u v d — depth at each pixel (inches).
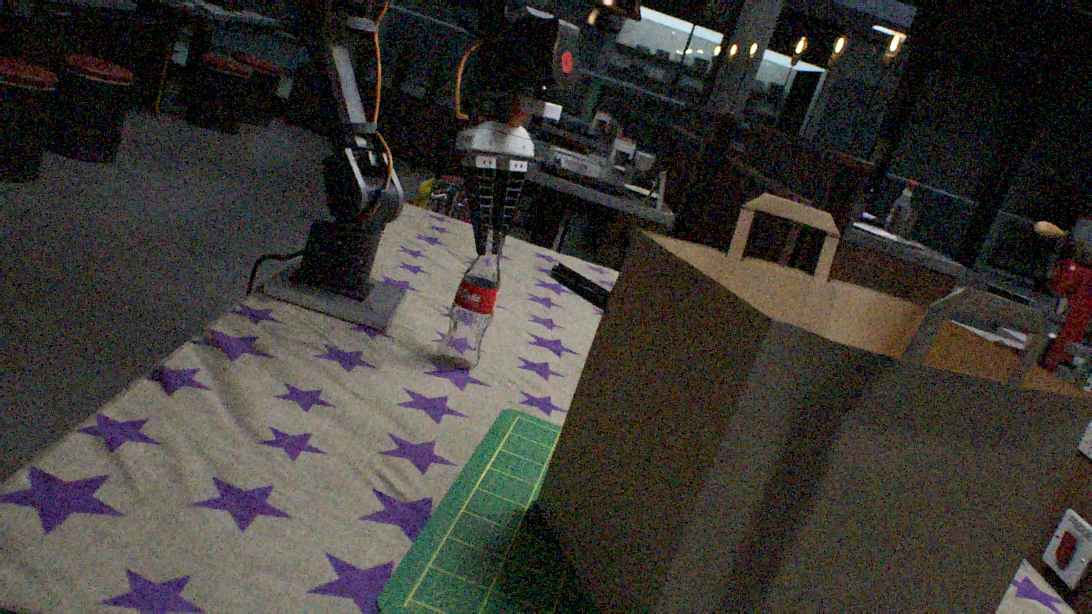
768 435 24.56
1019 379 26.13
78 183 159.34
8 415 84.39
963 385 25.52
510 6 41.04
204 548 25.23
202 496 27.55
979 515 28.14
